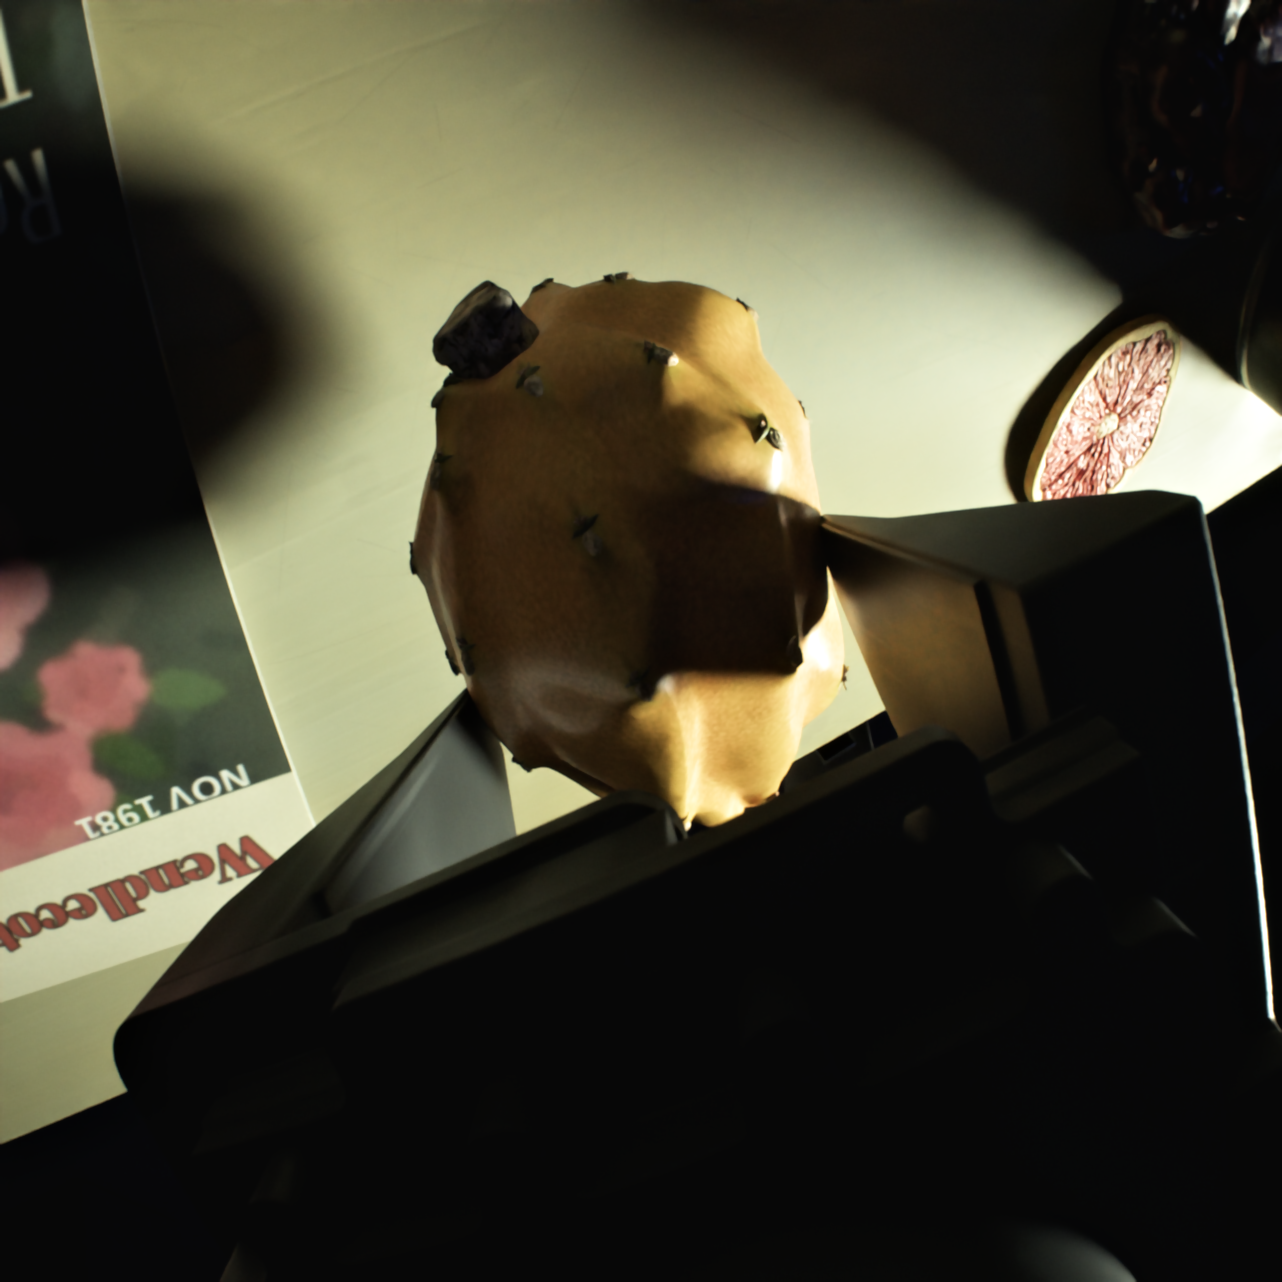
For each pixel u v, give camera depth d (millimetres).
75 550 167
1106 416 301
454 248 176
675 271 202
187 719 203
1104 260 262
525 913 59
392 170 161
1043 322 266
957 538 95
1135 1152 54
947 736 56
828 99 192
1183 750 74
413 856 107
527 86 163
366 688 229
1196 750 74
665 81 175
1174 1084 54
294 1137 60
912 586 100
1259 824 4673
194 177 144
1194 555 71
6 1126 259
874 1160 54
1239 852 76
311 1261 55
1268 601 2667
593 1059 58
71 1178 1541
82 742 192
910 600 103
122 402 156
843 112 196
